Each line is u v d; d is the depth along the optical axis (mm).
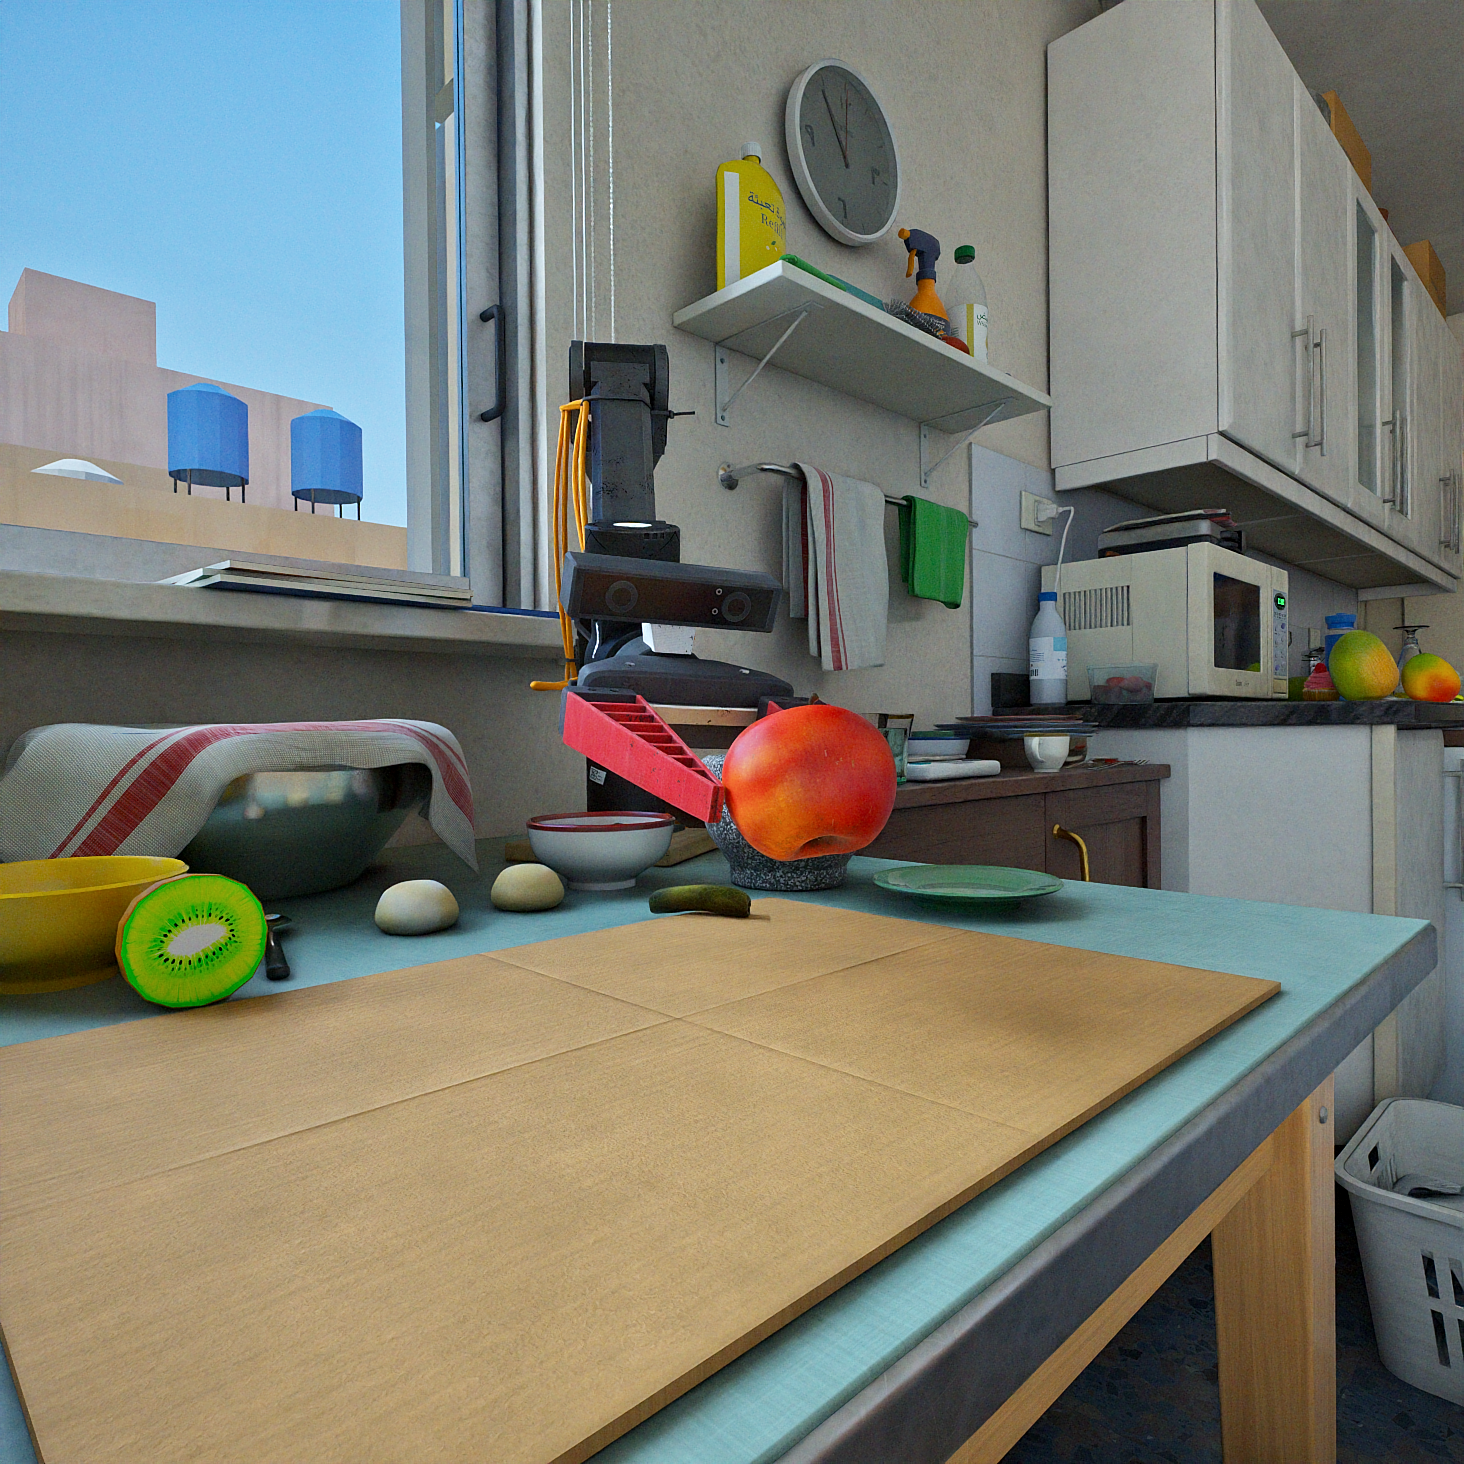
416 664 992
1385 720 1536
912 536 1489
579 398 791
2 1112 273
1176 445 1789
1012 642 1860
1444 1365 1229
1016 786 1148
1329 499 2279
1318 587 3428
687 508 1263
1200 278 1754
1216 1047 328
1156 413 1815
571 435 817
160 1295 183
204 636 818
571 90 1133
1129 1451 1108
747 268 1210
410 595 823
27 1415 153
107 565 852
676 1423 153
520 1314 176
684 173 1261
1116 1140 255
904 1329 176
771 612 546
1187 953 463
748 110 1348
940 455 1695
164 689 827
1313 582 3382
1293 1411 509
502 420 1139
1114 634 1767
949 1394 177
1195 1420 1156
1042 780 1194
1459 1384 1174
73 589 670
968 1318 185
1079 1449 1111
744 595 533
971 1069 299
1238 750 1567
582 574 497
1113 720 1631
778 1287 183
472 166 1110
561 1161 238
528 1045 326
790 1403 157
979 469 1774
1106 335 1883
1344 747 1569
